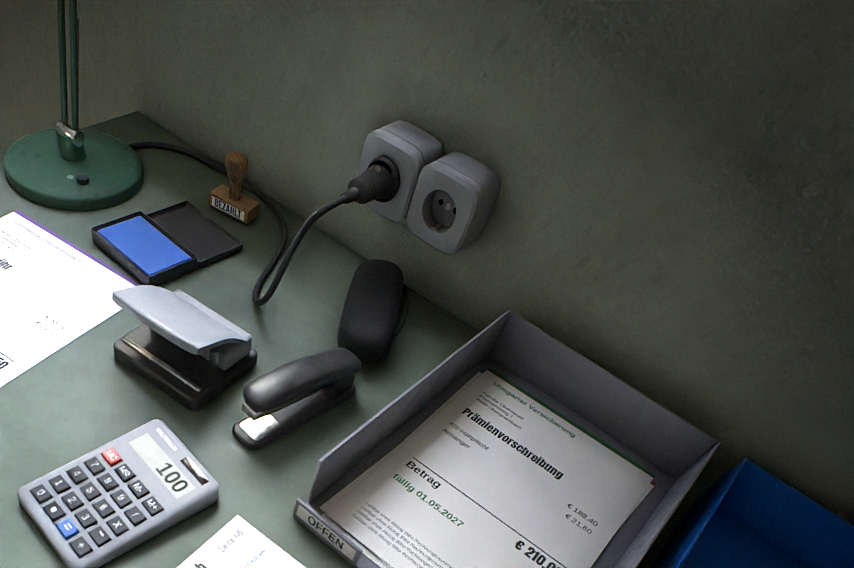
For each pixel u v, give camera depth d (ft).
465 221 1.965
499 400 2.125
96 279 2.196
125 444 1.755
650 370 2.013
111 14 2.645
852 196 1.459
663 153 1.650
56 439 1.803
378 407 2.058
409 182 2.014
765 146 1.508
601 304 1.993
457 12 1.776
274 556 1.692
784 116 1.455
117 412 1.889
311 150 2.377
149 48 2.616
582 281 1.989
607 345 2.059
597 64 1.632
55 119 3.340
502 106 1.843
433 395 2.057
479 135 1.935
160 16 2.480
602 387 2.037
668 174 1.670
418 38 1.887
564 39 1.647
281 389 1.768
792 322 1.683
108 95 2.952
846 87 1.363
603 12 1.562
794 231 1.566
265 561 1.680
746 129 1.513
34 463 1.748
